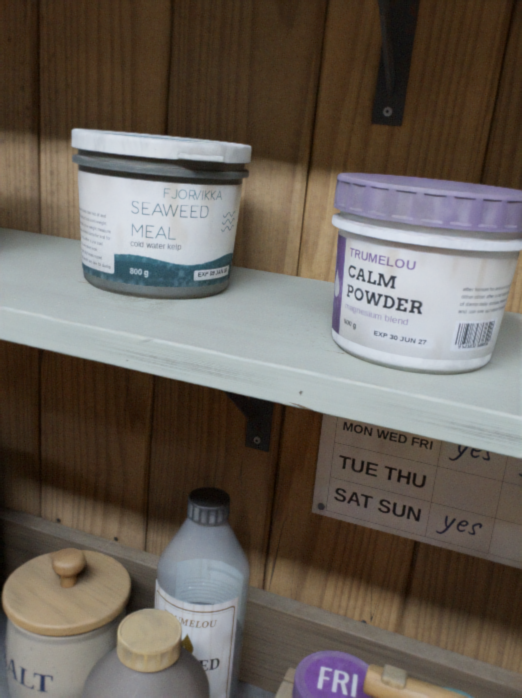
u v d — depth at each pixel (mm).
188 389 675
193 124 607
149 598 727
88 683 519
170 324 423
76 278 517
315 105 571
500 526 590
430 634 647
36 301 445
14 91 663
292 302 507
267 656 690
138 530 742
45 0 630
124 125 631
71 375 724
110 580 662
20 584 645
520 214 351
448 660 625
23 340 426
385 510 625
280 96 573
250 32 569
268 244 609
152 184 447
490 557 600
